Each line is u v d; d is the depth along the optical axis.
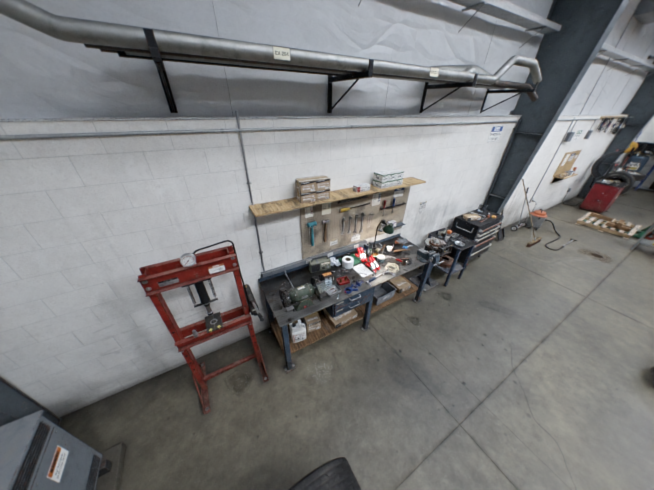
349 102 2.416
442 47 2.668
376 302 3.278
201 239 2.155
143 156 1.659
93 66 1.445
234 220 2.231
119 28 1.069
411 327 3.264
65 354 2.024
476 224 3.957
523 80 3.725
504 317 3.446
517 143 4.077
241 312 2.387
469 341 3.082
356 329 3.220
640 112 6.737
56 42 1.332
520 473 1.974
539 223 5.829
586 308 3.628
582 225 6.239
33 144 1.375
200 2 1.541
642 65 5.506
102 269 1.861
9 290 1.632
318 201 2.349
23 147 1.361
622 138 7.133
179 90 1.698
